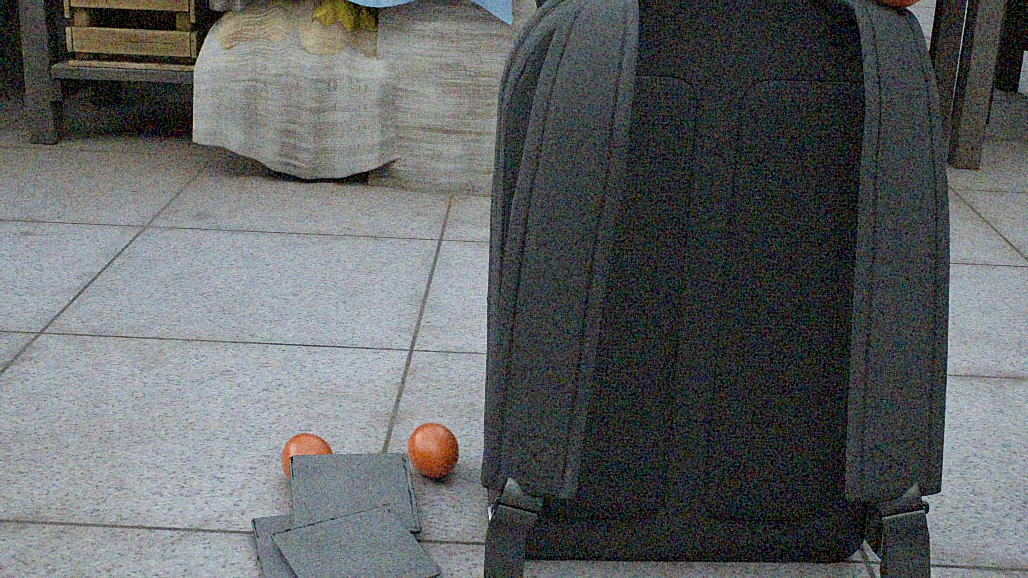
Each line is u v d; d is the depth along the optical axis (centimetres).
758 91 93.4
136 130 236.5
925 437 92.8
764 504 103.7
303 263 171.4
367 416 129.0
